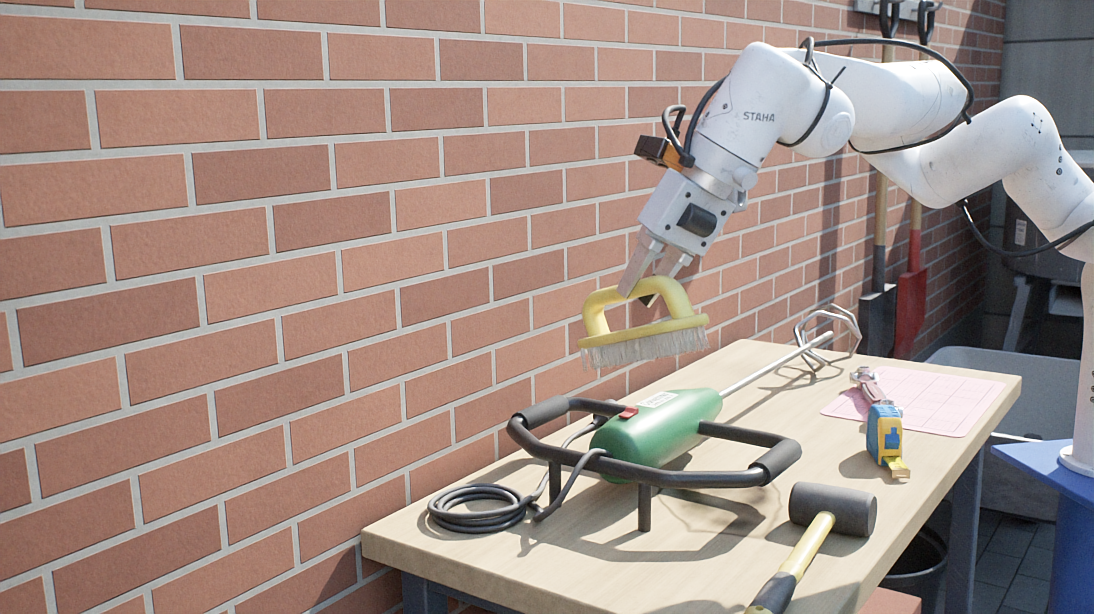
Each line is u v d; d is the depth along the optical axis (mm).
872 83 1082
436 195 1347
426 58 1303
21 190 888
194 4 1011
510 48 1447
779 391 1839
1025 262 3634
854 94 1095
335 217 1200
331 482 1242
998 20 4114
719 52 2010
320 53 1154
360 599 1308
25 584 929
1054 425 3084
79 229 936
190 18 1009
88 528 976
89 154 936
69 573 965
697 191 967
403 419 1340
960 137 1207
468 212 1407
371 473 1300
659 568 1162
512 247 1502
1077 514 1359
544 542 1236
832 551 1196
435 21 1309
